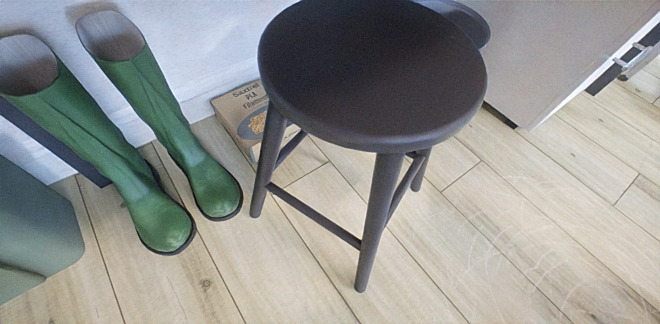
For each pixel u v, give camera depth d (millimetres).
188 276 607
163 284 595
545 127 925
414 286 630
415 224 709
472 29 741
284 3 749
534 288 646
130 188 592
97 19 478
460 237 699
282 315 580
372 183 376
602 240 723
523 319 609
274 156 478
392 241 681
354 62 336
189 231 628
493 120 925
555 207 765
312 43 349
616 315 627
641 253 711
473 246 689
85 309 561
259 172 521
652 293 659
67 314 555
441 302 616
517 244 700
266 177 530
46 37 509
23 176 543
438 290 629
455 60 349
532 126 845
